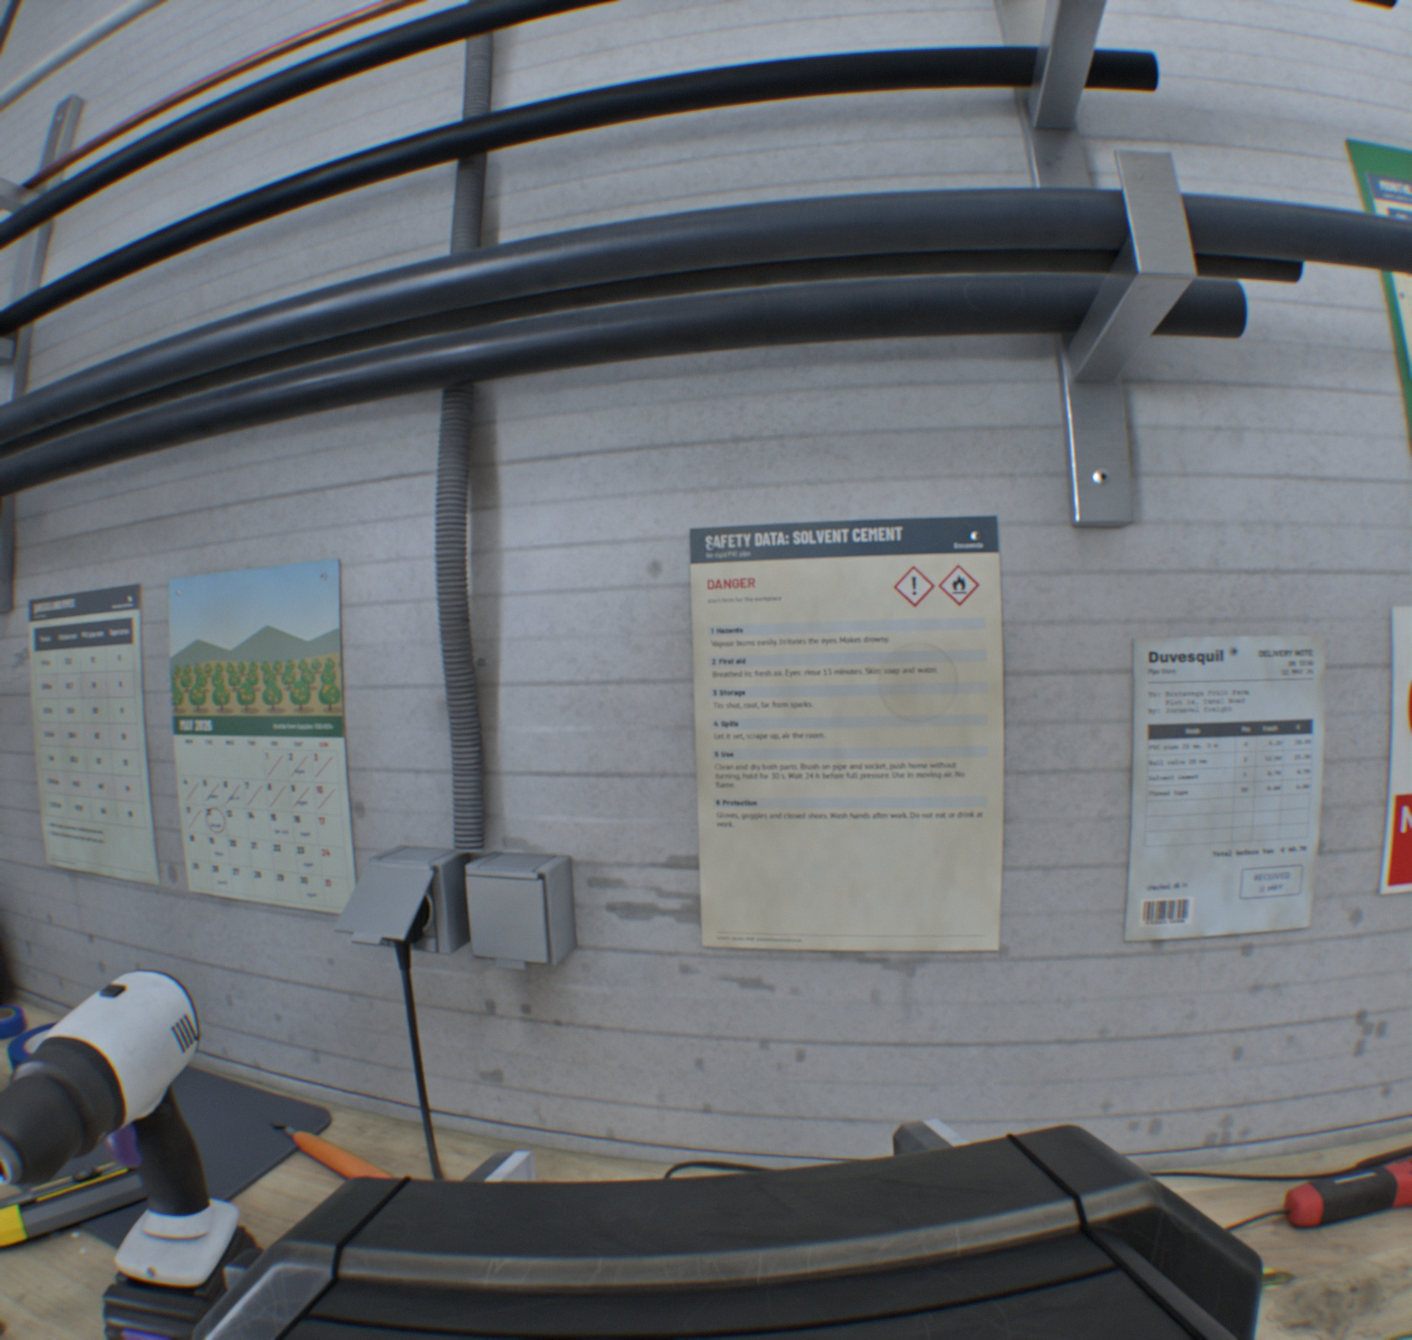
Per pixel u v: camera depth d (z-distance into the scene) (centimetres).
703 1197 8.4
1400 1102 49.1
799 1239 7.1
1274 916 51.6
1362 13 44.8
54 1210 41.8
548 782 63.1
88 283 66.5
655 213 59.5
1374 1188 40.5
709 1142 61.7
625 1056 62.8
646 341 53.2
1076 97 46.2
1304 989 51.3
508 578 63.1
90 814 74.9
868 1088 58.8
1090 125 52.0
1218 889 52.6
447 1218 7.9
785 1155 61.0
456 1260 6.9
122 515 72.4
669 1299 6.5
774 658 58.8
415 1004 66.8
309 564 66.8
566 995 63.6
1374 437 48.7
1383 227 31.1
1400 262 31.8
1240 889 52.2
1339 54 46.1
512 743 63.6
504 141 56.6
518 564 62.9
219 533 69.4
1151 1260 6.7
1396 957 49.4
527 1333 5.8
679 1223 7.7
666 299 52.8
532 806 63.4
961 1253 6.8
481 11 41.4
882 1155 58.7
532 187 61.6
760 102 53.5
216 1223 40.5
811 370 57.6
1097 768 54.6
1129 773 54.1
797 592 58.3
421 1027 66.8
